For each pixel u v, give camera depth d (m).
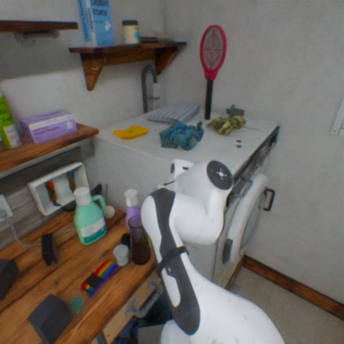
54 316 0.654
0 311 0.763
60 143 0.832
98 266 0.901
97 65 0.986
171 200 0.423
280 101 1.183
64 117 0.874
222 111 1.409
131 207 0.919
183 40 1.368
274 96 1.191
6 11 0.778
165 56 1.365
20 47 0.840
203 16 1.238
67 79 1.017
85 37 0.947
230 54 1.236
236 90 1.300
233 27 1.171
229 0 1.130
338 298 1.468
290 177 1.323
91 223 0.955
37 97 0.938
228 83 1.311
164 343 0.521
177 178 0.549
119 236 1.034
